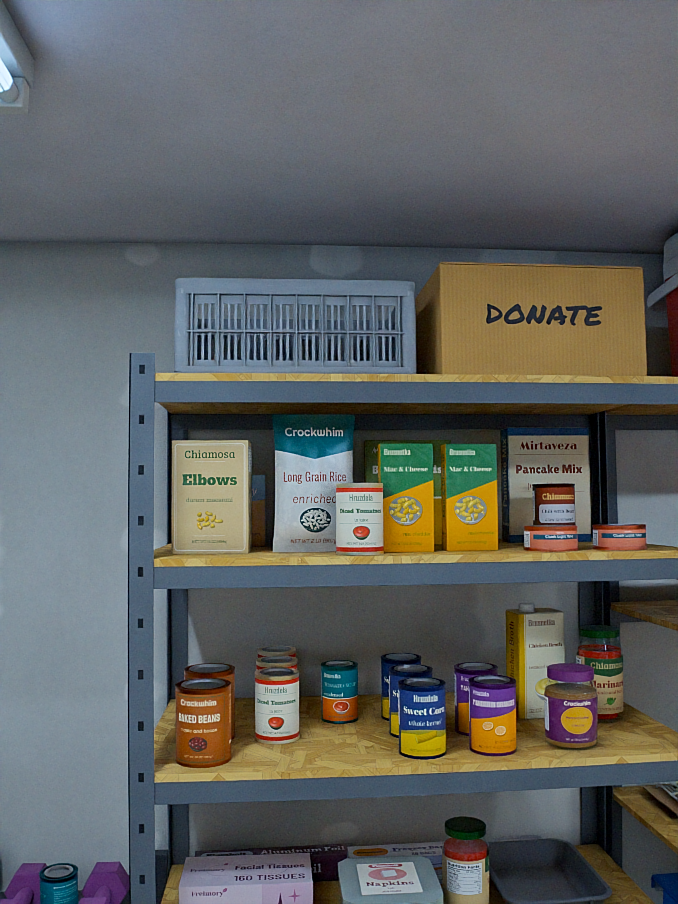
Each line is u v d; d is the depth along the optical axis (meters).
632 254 1.750
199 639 1.618
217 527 1.273
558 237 1.645
